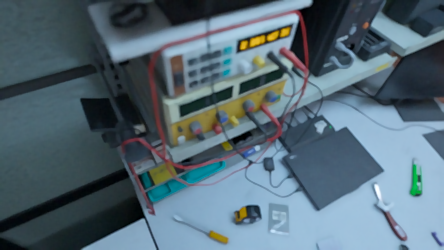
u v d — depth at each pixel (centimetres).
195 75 38.5
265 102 56.2
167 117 43.8
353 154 111.4
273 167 106.6
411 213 100.9
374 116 129.3
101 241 88.1
